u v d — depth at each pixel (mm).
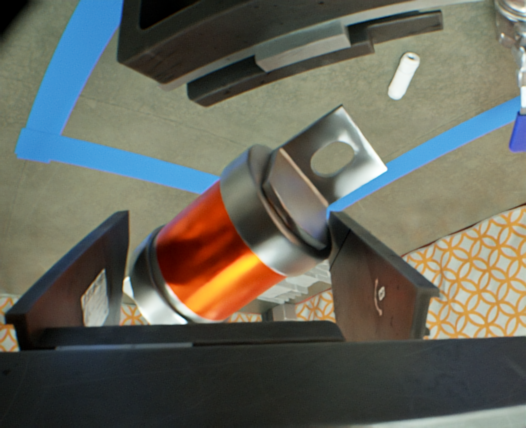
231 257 109
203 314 121
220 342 61
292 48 87
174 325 63
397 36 97
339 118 113
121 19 71
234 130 369
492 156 519
